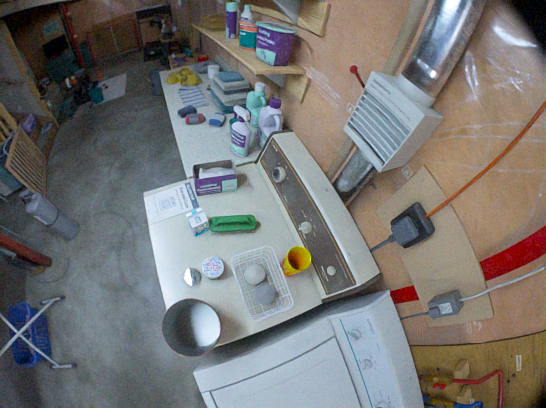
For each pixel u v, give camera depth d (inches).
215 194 32.93
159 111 100.44
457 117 9.50
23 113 73.40
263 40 24.09
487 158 7.85
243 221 27.91
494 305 7.95
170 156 84.14
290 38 22.17
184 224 30.37
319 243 25.41
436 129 12.39
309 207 26.17
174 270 27.21
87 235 66.33
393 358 15.93
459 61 6.43
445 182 13.31
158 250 28.38
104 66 148.09
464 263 11.88
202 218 26.96
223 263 27.95
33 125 78.72
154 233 29.53
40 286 55.51
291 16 20.72
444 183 13.46
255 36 27.01
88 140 90.65
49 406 34.59
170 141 88.59
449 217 13.29
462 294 12.04
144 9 97.27
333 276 23.72
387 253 24.27
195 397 45.34
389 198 21.21
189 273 25.63
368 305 19.06
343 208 24.60
